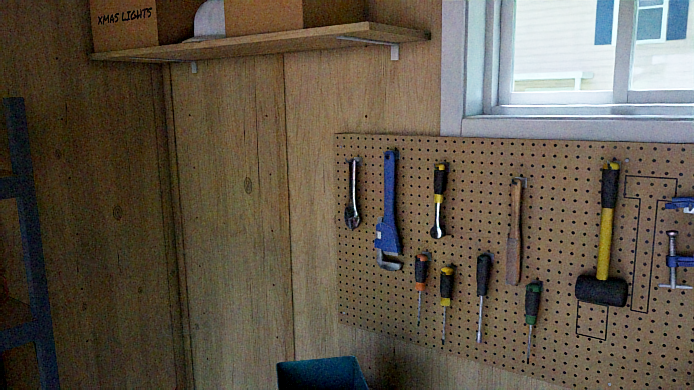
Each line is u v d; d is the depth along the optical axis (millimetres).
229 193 1989
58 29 1774
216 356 2194
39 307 1408
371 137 1549
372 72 1545
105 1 1764
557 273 1298
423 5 1421
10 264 1723
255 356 2050
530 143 1286
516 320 1378
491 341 1429
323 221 1743
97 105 1906
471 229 1411
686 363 1165
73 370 1926
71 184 1858
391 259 1575
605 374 1269
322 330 1823
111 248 2001
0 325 1369
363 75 1565
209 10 1553
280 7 1340
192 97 2025
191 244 2173
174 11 1696
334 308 1775
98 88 1903
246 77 1843
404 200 1517
